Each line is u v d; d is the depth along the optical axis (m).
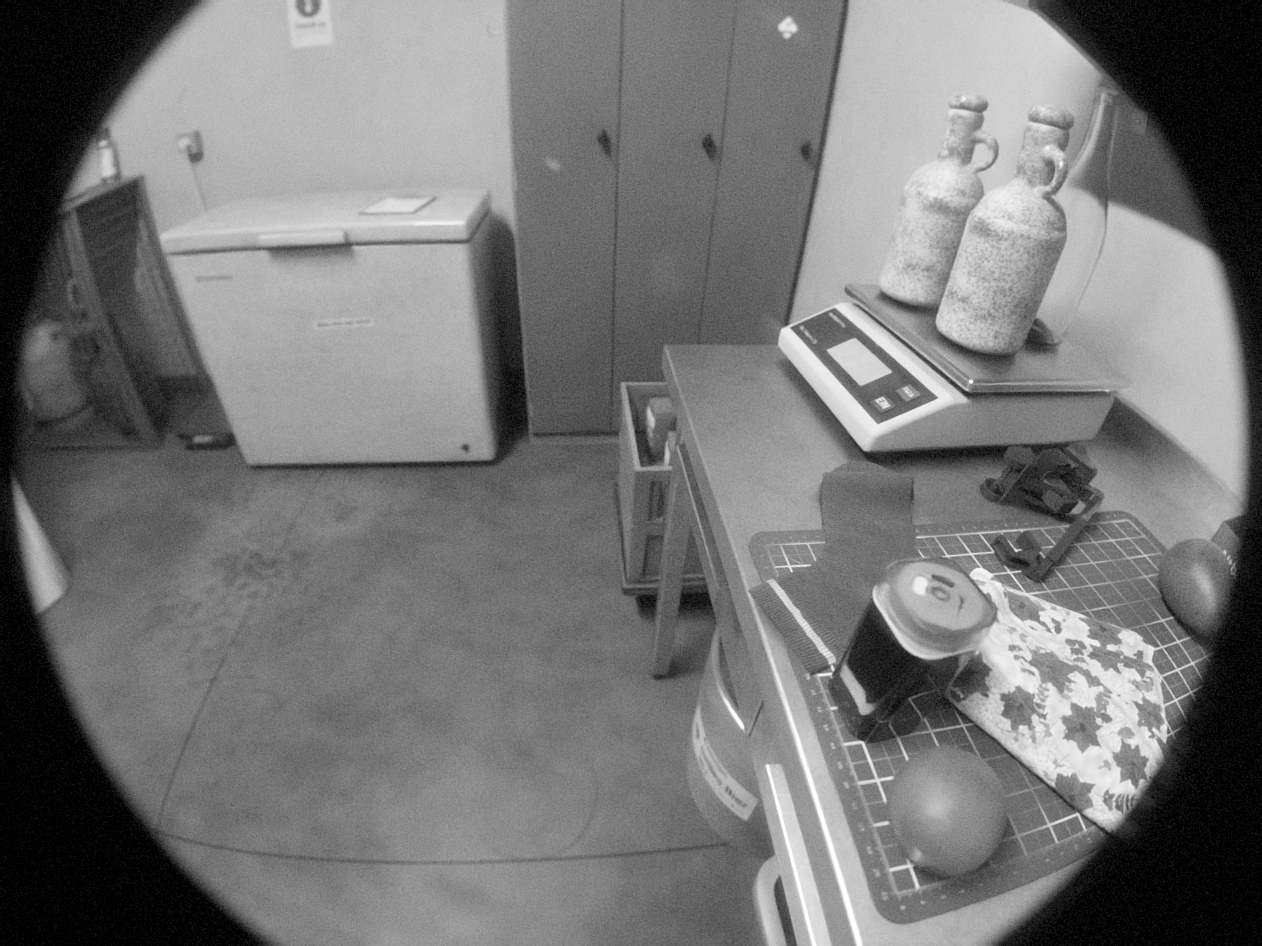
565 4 1.244
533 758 1.104
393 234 1.411
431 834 0.963
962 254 0.558
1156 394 0.608
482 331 1.653
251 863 0.867
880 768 0.313
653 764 1.106
